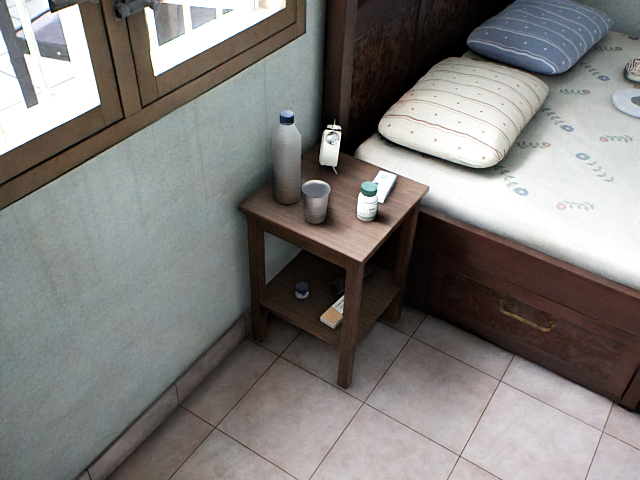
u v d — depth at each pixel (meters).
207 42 1.423
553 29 2.416
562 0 2.671
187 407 1.885
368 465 1.774
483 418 1.903
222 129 1.555
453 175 1.916
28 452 1.425
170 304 1.660
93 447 1.625
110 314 1.471
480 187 1.880
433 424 1.879
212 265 1.758
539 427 1.891
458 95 2.000
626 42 2.655
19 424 1.365
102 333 1.474
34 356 1.321
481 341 2.120
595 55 2.557
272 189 1.773
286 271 2.057
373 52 1.974
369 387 1.964
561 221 1.790
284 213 1.698
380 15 1.886
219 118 1.528
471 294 2.012
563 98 2.293
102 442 1.649
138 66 1.253
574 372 1.967
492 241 1.852
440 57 2.484
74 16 1.110
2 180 1.097
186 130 1.442
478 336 2.117
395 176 1.811
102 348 1.496
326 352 2.056
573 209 1.828
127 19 1.188
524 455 1.821
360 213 1.677
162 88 1.331
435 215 1.921
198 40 1.507
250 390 1.937
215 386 1.942
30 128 1.116
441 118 1.933
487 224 1.878
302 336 2.100
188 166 1.499
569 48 2.367
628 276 1.725
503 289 1.935
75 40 1.211
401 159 1.970
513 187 1.886
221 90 1.493
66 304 1.338
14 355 1.274
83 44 1.139
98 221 1.320
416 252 2.043
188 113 1.426
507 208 1.833
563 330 1.895
